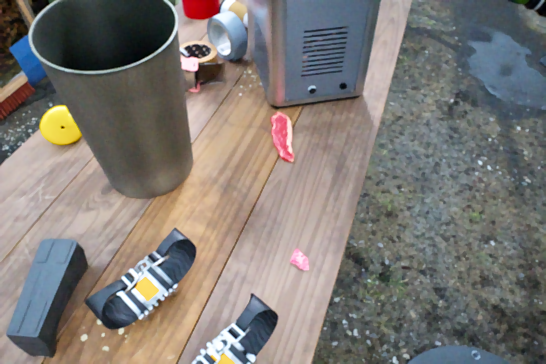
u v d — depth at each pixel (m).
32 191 0.726
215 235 0.655
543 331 1.262
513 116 1.990
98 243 0.648
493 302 1.338
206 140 0.806
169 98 0.555
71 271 0.556
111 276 0.608
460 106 2.048
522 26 2.624
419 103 2.069
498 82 2.188
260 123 0.837
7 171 0.762
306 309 0.567
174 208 0.693
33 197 0.717
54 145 0.808
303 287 0.590
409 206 1.625
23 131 1.997
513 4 2.850
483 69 2.275
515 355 1.216
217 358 0.453
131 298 0.558
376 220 1.583
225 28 0.921
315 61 0.789
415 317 1.315
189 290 0.591
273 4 0.686
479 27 2.611
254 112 0.861
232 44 0.936
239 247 0.638
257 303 0.489
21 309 0.503
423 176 1.731
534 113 2.004
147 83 0.498
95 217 0.684
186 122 0.653
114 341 0.540
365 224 1.571
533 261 1.437
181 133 0.639
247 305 0.534
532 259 1.443
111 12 0.644
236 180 0.733
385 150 1.842
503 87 2.156
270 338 0.541
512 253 1.463
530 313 1.305
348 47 0.778
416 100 2.086
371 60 0.989
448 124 1.956
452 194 1.661
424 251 1.483
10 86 2.071
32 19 2.131
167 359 0.524
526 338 1.250
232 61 0.997
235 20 0.928
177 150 0.650
